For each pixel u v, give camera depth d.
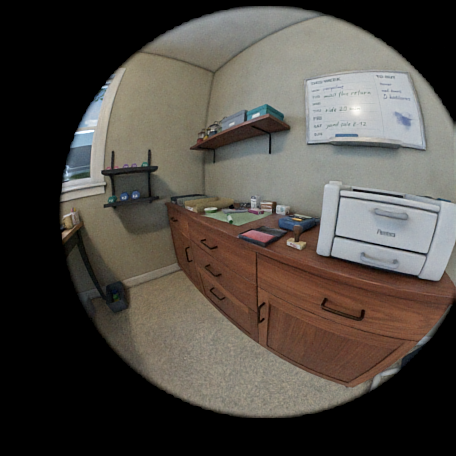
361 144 0.526
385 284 0.206
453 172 0.249
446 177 0.284
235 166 1.115
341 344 0.292
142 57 0.447
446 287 0.116
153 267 1.099
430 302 0.131
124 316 0.538
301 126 0.717
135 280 0.916
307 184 0.768
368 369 0.214
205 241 0.675
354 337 0.259
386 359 0.176
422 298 0.142
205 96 1.203
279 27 0.514
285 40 0.572
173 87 0.885
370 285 0.226
